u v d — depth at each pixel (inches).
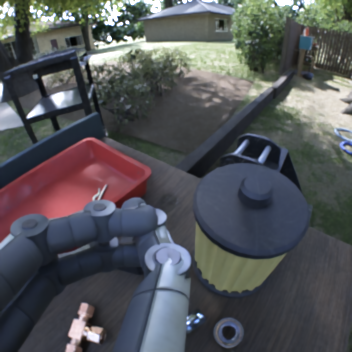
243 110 86.43
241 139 43.30
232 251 5.01
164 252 3.15
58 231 2.91
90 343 6.23
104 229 3.50
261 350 5.76
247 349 5.87
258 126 89.40
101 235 3.51
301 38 151.46
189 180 13.84
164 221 4.15
